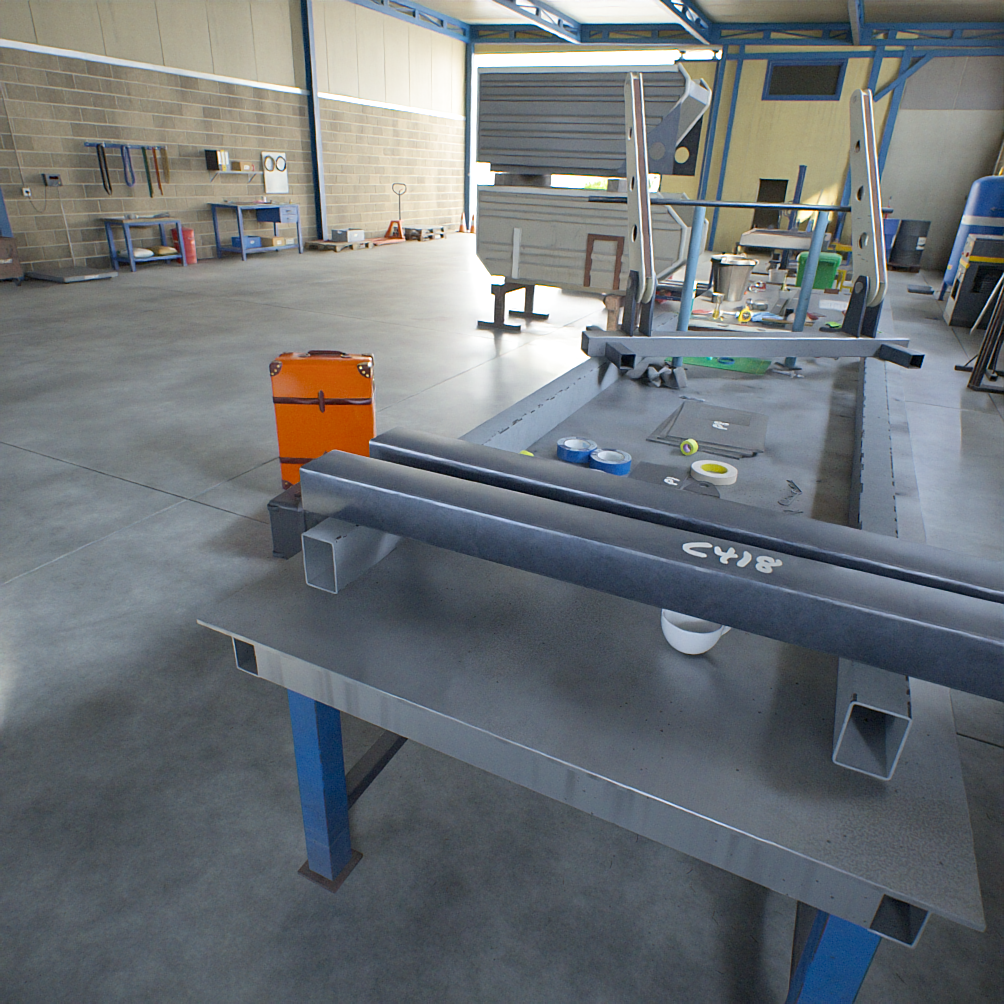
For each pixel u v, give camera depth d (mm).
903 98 14694
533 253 7388
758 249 17824
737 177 16587
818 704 1153
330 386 3469
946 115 14493
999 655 970
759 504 1854
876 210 2838
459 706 1113
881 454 1897
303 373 3434
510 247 7435
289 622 1296
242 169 12273
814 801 972
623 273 7032
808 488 1965
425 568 1489
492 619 1331
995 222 10476
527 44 17510
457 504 1280
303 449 3602
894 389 2961
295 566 1474
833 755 1034
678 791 978
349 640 1255
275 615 1314
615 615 1361
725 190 16802
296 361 3469
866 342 2929
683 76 6213
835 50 14888
